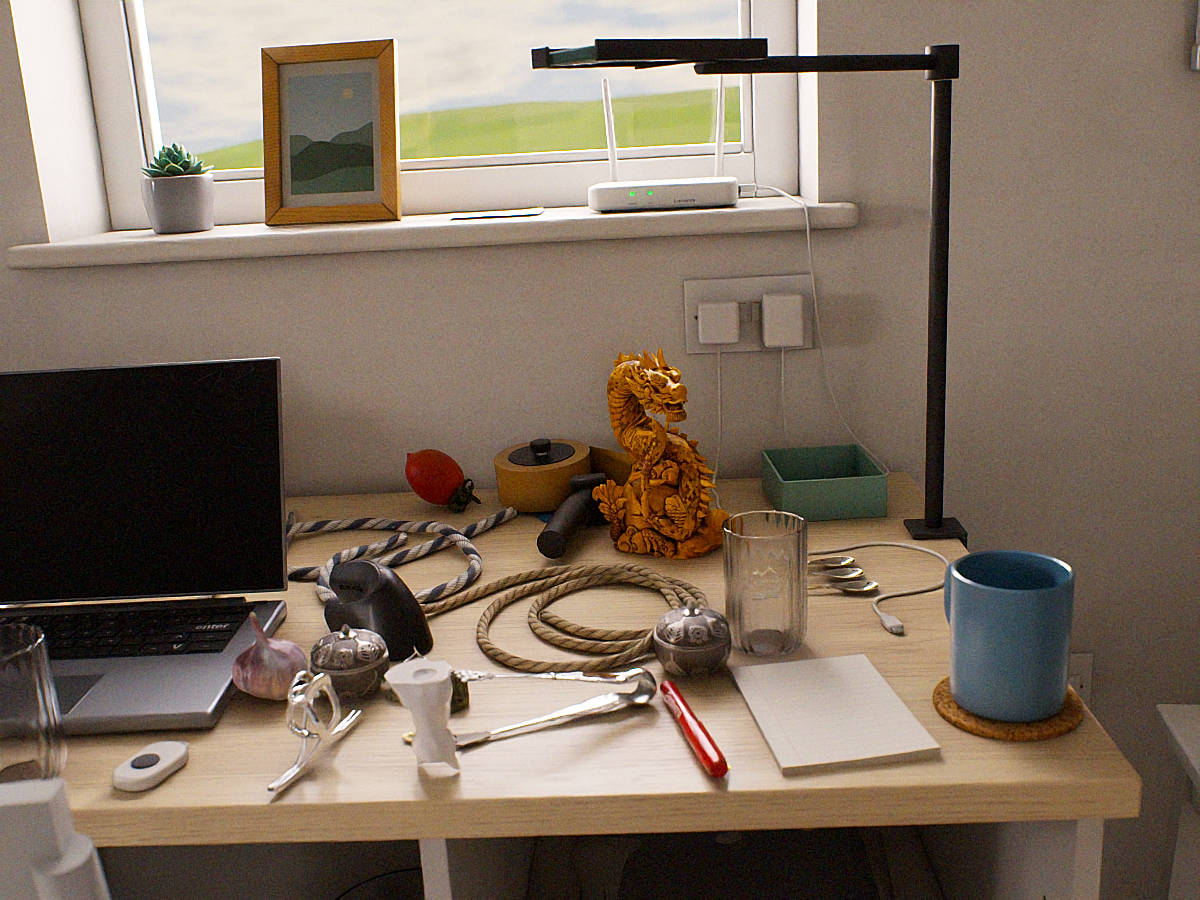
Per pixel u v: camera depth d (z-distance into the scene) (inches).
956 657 31.81
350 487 56.30
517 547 47.22
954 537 45.59
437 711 29.79
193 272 53.83
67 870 19.87
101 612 41.06
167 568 41.65
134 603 41.53
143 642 38.34
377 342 54.43
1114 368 53.72
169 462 41.90
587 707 33.31
